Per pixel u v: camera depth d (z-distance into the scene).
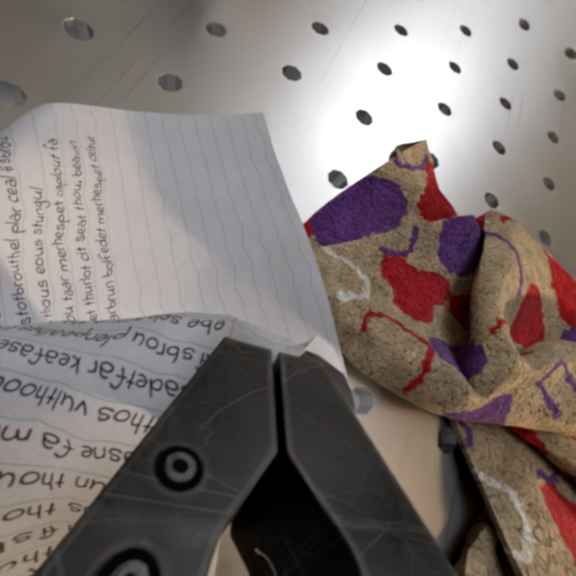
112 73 0.180
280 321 0.161
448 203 0.205
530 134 0.285
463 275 0.196
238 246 0.168
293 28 0.232
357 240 0.187
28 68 0.167
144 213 0.161
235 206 0.177
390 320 0.165
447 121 0.254
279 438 0.053
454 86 0.270
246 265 0.165
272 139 0.200
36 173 0.130
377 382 0.163
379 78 0.244
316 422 0.056
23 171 0.126
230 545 0.137
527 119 0.290
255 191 0.181
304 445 0.051
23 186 0.125
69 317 0.132
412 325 0.169
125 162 0.161
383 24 0.265
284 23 0.231
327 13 0.248
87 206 0.145
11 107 0.171
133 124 0.170
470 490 0.176
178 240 0.164
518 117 0.287
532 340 0.199
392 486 0.051
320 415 0.057
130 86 0.181
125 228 0.155
